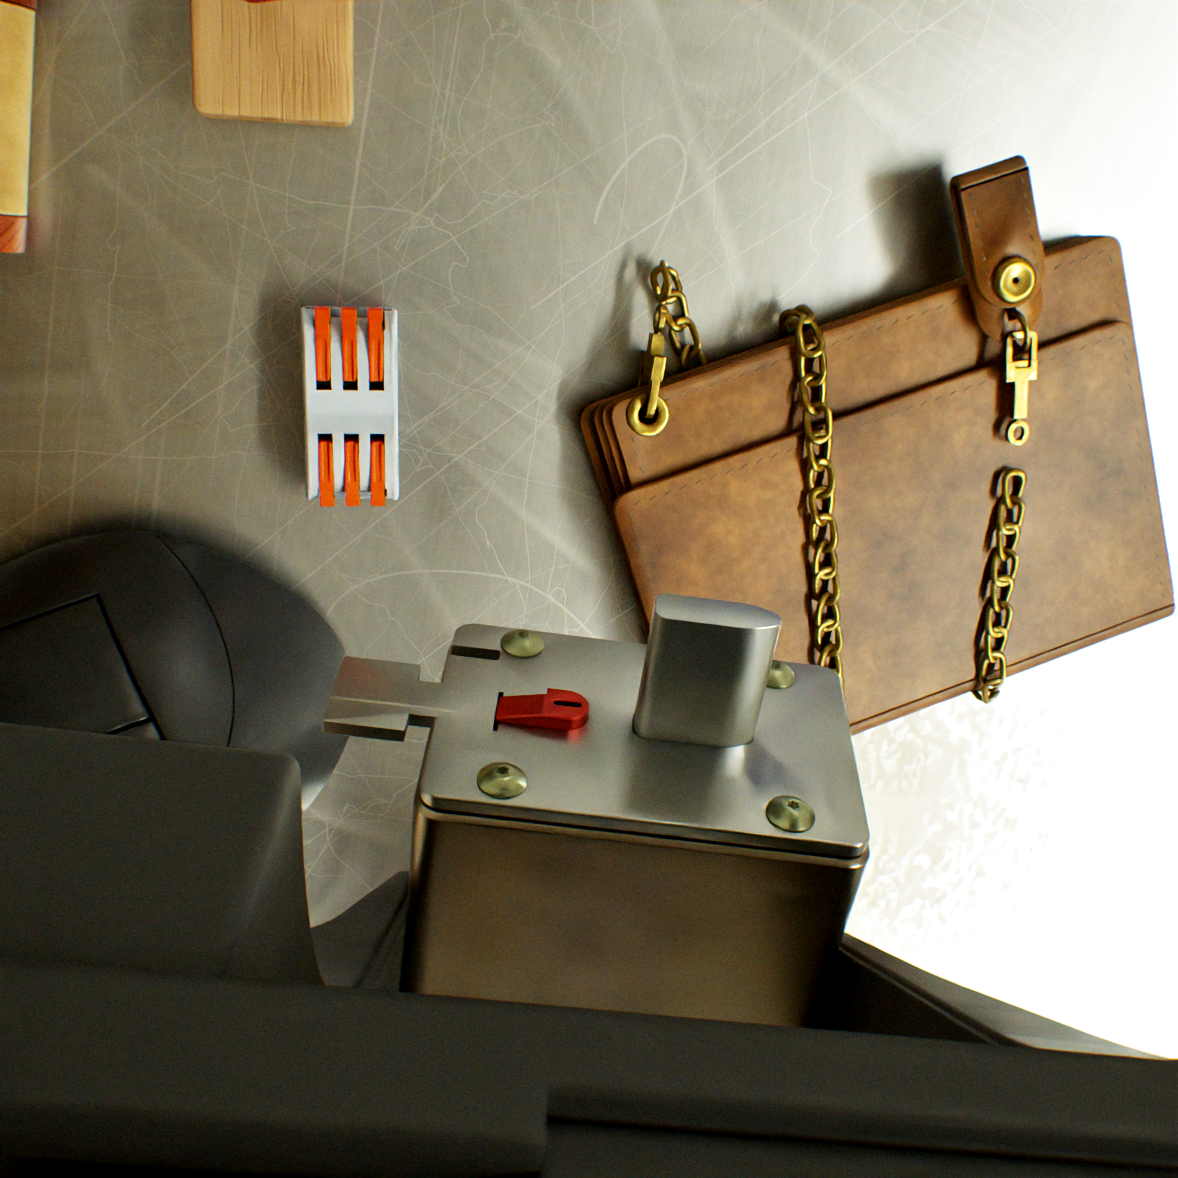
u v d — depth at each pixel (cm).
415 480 27.2
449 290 26.1
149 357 25.5
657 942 13.2
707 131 26.1
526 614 28.5
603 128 25.8
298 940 6.1
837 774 13.3
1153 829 33.4
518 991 13.7
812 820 12.6
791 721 13.9
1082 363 27.9
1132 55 27.3
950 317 27.2
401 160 25.2
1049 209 27.9
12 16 21.9
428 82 24.9
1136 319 29.1
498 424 27.1
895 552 28.3
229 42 22.6
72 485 25.9
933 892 32.6
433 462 27.1
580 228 26.2
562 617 28.7
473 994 13.7
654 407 26.2
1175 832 33.5
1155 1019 35.3
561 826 12.4
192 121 24.4
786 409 27.1
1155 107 27.7
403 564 27.7
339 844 29.3
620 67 25.5
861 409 27.2
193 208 24.8
